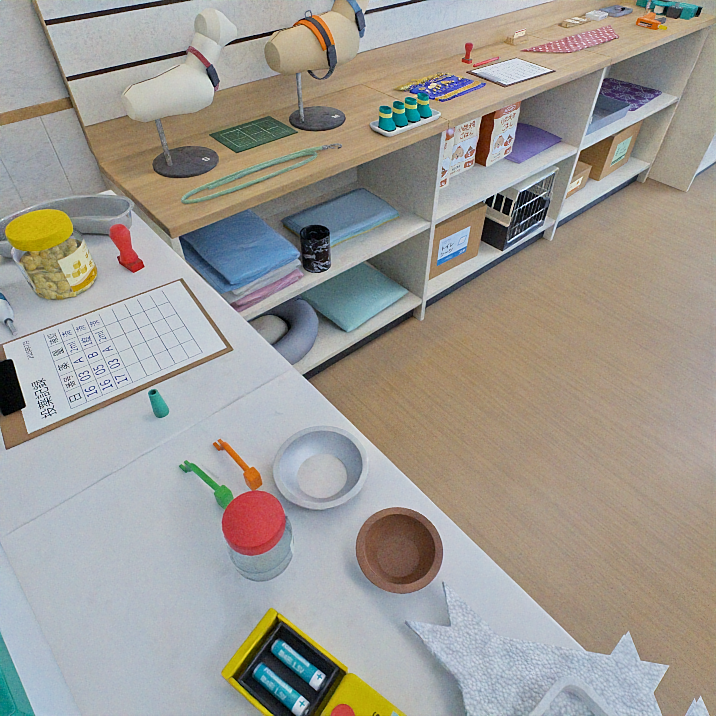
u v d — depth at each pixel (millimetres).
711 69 2213
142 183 1119
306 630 383
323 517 445
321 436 487
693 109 2333
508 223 1913
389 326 1826
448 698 353
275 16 1261
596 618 1176
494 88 1512
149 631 383
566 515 1350
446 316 1892
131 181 1126
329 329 1699
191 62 1068
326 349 1635
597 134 2019
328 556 421
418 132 1302
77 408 523
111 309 628
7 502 455
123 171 1158
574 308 1922
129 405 530
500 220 1933
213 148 1238
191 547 427
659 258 2140
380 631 382
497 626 385
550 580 1235
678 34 1922
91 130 1133
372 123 1309
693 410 1589
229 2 1175
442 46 1665
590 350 1770
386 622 387
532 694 342
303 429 485
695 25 1974
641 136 2485
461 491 1399
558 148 1933
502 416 1574
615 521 1339
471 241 1901
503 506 1368
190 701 352
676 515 1350
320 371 1699
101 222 719
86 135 1134
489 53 1738
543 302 1946
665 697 1070
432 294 1831
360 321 1679
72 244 660
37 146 1102
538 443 1506
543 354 1757
